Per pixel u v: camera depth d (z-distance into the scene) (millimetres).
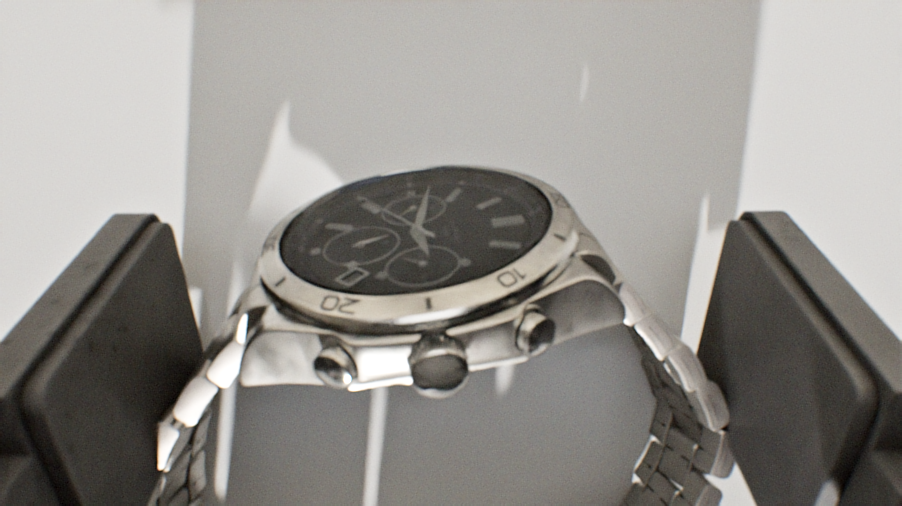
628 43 117
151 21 114
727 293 99
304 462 118
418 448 119
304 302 80
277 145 116
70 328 76
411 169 110
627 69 117
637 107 117
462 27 116
